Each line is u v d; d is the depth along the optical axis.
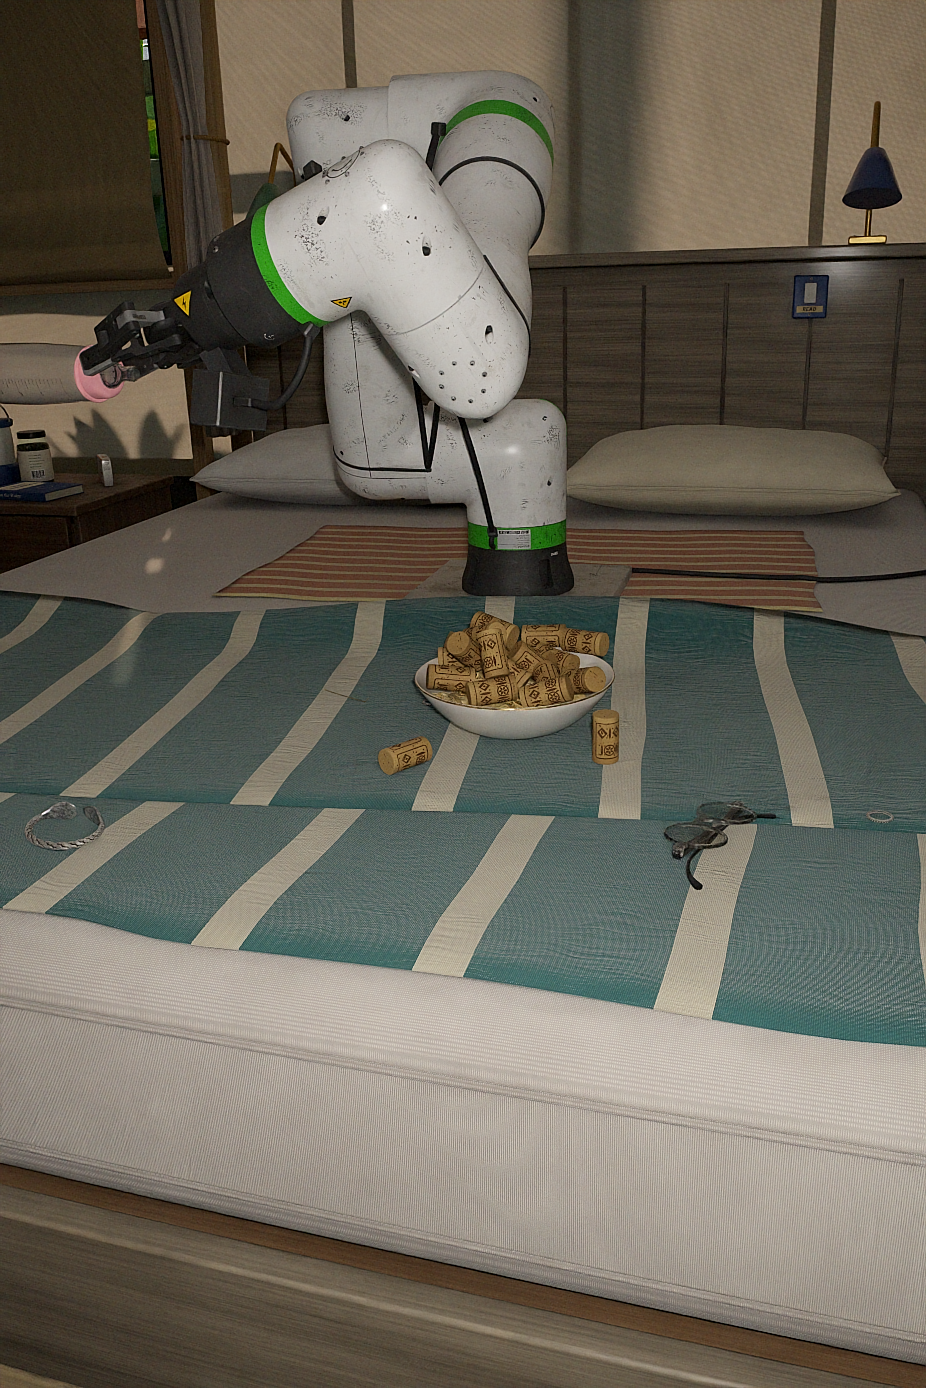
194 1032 0.765
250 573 1.797
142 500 2.691
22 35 2.609
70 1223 0.830
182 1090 0.787
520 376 0.967
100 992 0.786
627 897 0.829
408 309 0.903
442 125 1.162
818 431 2.199
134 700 1.255
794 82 2.263
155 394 2.902
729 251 2.272
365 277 0.887
